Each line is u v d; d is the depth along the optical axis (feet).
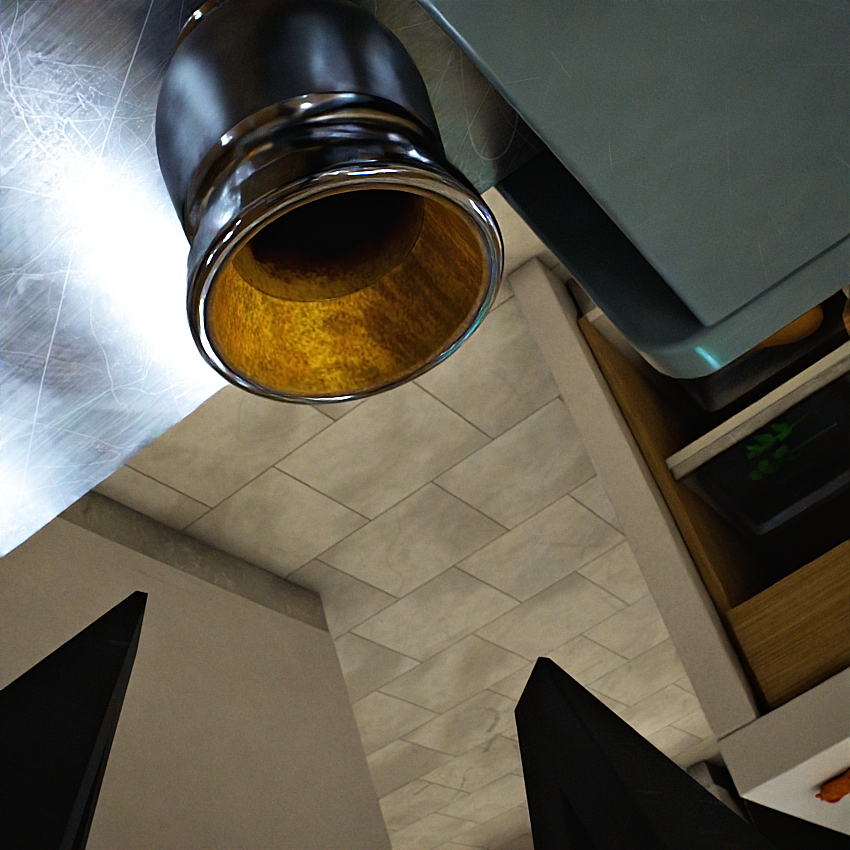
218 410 6.537
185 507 7.118
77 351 1.402
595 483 8.190
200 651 6.715
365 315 1.080
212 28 1.020
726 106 0.929
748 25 0.870
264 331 1.039
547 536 8.554
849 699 4.460
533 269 6.260
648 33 0.852
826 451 5.946
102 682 0.408
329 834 6.702
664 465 5.612
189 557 7.196
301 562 7.924
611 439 5.575
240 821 6.110
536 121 0.891
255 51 0.979
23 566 5.844
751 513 6.215
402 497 7.668
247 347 1.012
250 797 6.305
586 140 0.918
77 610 6.009
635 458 5.478
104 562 6.436
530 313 6.155
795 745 4.512
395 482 7.520
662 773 0.447
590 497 8.311
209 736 6.325
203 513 7.213
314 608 8.121
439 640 9.320
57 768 0.354
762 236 1.064
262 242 1.110
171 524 7.209
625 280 1.236
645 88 0.893
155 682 6.209
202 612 6.958
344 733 7.488
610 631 10.078
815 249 1.099
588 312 6.345
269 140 0.946
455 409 7.120
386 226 1.104
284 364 1.040
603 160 0.939
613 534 8.804
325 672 7.733
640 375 6.511
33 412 1.459
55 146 1.174
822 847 12.762
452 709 10.402
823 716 4.494
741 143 0.965
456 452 7.456
